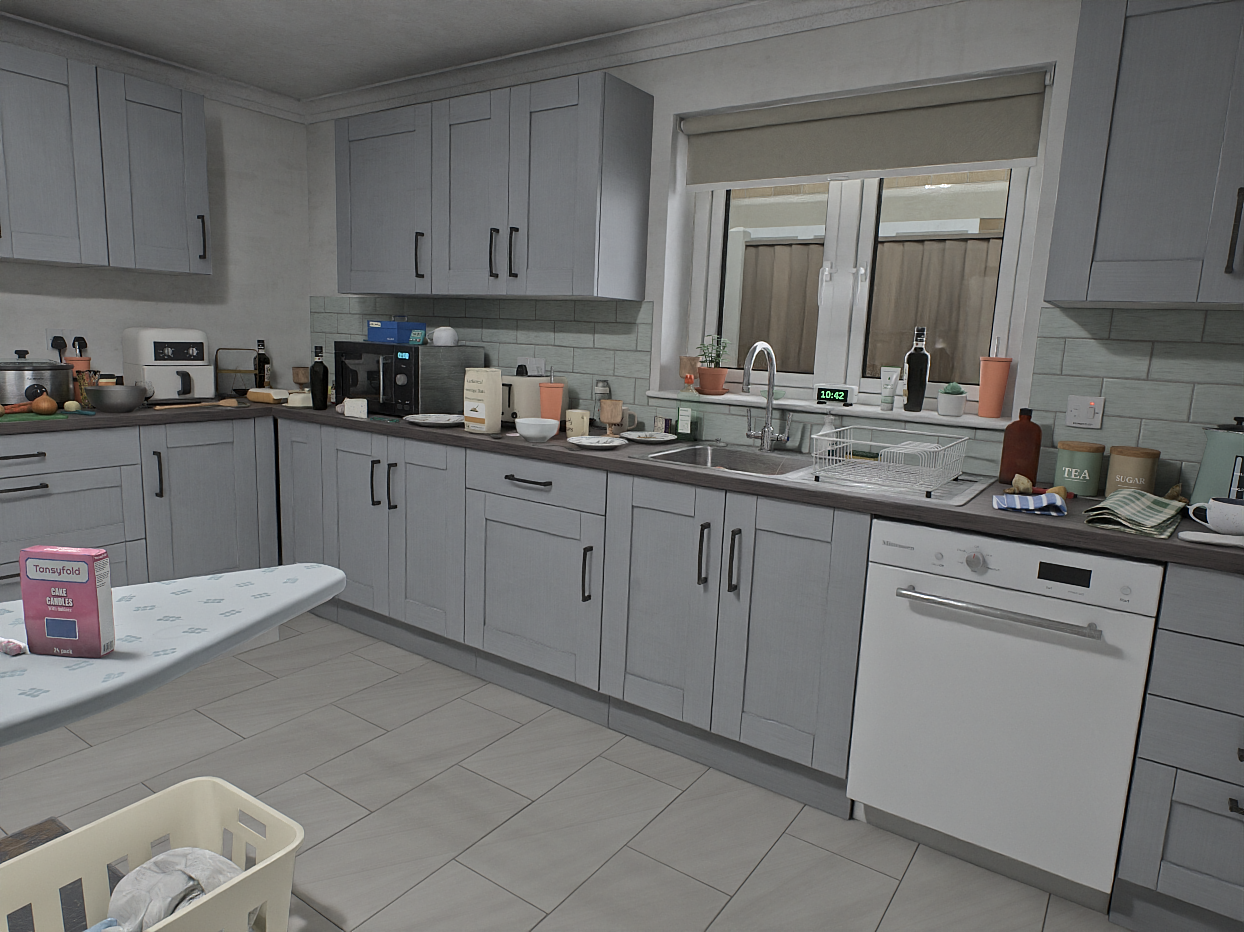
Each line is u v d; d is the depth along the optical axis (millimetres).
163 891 1545
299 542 3356
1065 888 1852
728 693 2218
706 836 2034
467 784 2219
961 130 2315
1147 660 1631
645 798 2189
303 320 4048
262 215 3796
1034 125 2209
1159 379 2046
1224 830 1599
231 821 1697
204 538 3163
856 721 2007
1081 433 2160
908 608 1898
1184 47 1705
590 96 2573
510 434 2748
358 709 2622
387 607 3049
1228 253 1695
